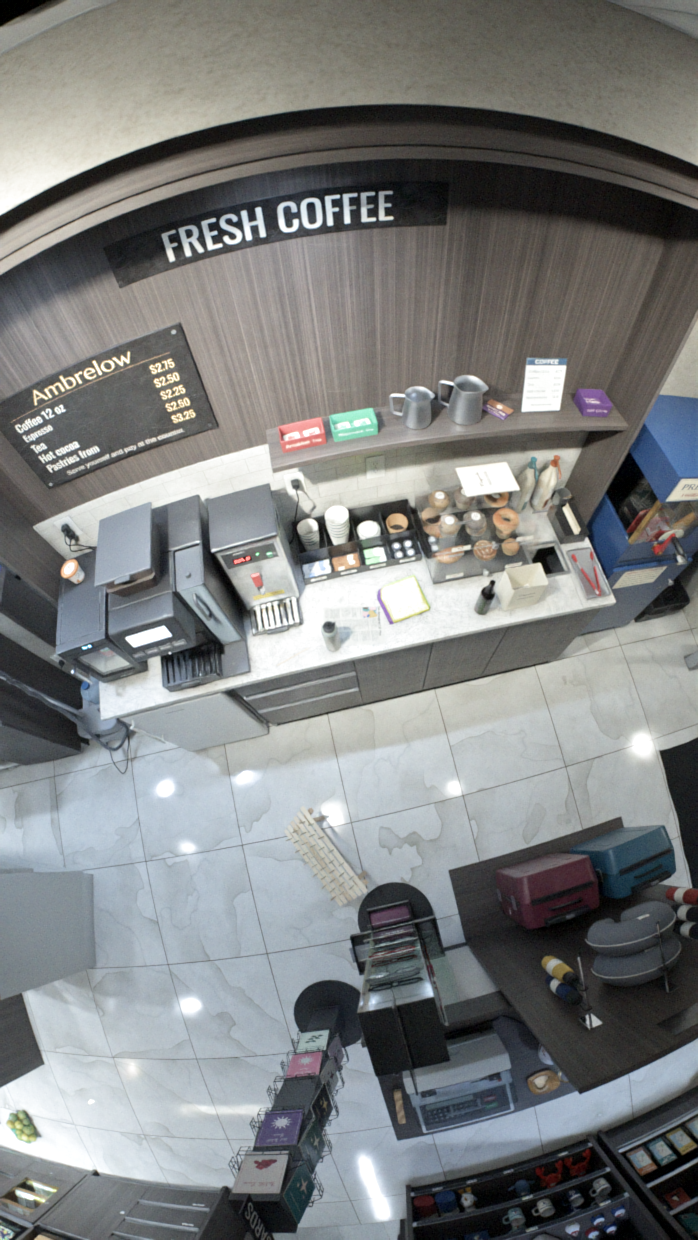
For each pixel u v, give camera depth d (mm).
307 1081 1355
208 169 344
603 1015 988
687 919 1209
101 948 2297
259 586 1579
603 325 1105
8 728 1881
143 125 202
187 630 1428
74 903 2179
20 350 749
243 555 1482
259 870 2443
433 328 1095
